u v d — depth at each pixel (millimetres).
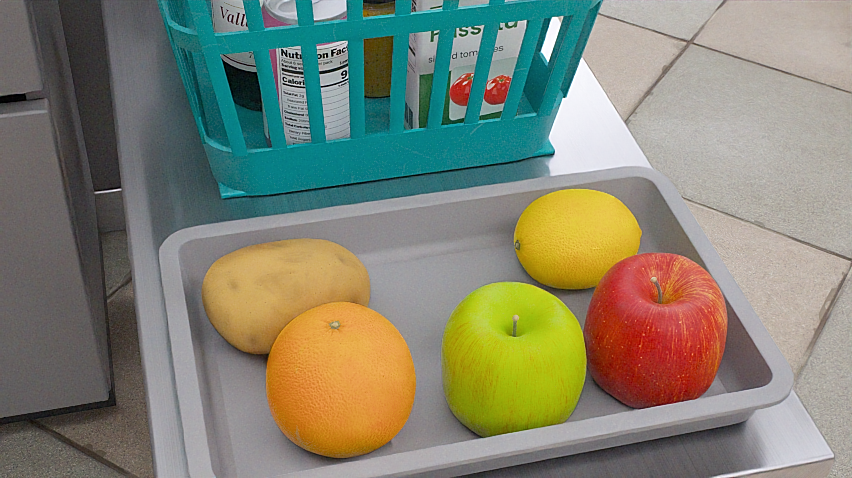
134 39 936
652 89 1673
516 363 605
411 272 742
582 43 792
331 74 758
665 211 750
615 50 1740
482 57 755
